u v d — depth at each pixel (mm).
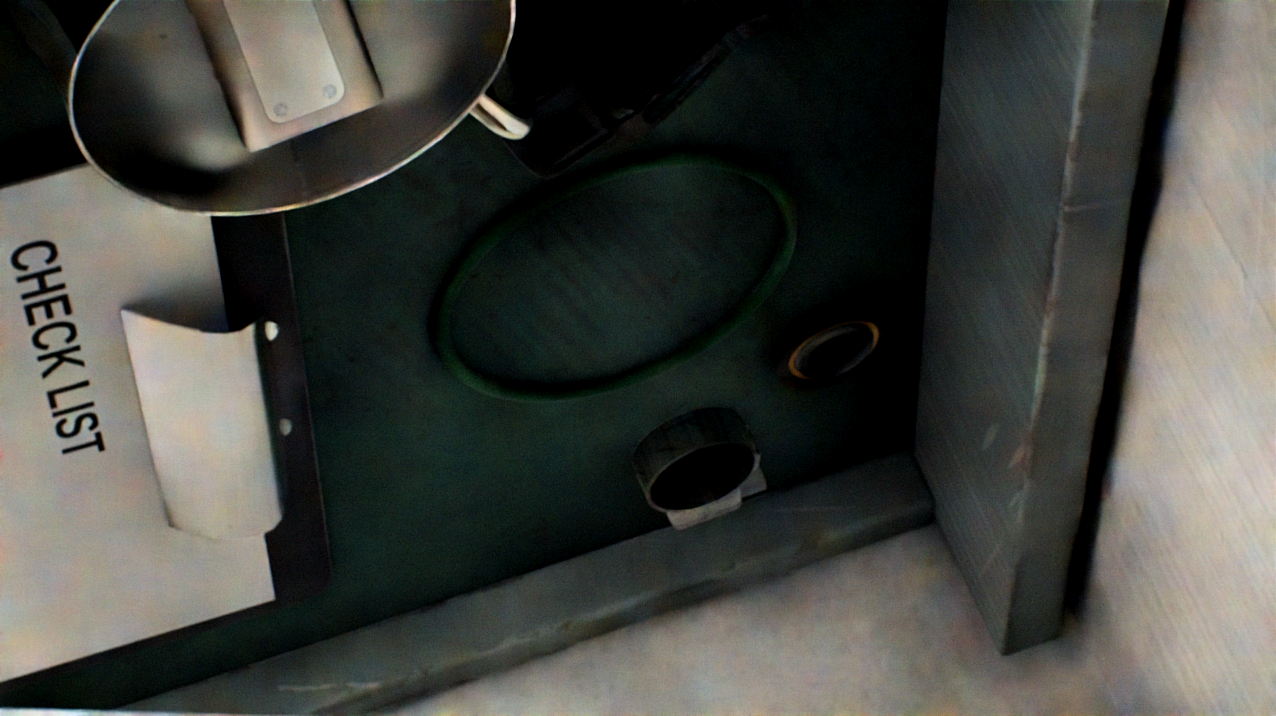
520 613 905
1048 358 770
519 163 750
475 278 783
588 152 709
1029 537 848
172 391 757
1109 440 825
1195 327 731
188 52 628
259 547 843
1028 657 913
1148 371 775
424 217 755
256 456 781
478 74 591
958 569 930
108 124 591
